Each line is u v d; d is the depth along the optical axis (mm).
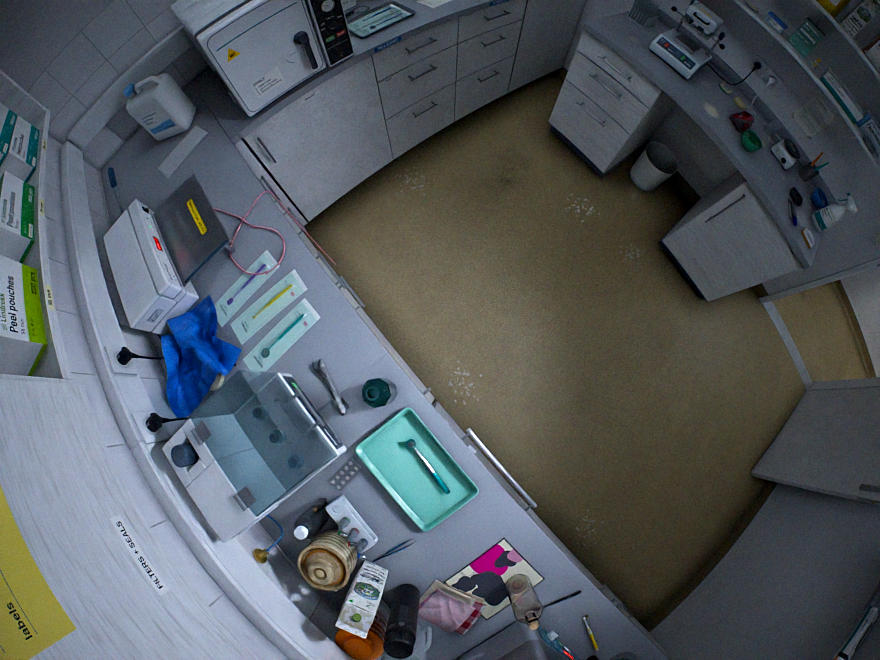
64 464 182
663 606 1565
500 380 1765
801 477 1258
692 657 1059
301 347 863
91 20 410
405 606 650
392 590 777
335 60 965
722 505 1669
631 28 1098
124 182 938
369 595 632
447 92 1572
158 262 723
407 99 1442
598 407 1752
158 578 205
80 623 96
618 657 736
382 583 707
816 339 1836
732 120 1007
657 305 1835
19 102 227
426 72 1302
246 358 855
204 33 567
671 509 1671
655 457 1715
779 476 1427
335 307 878
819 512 1100
